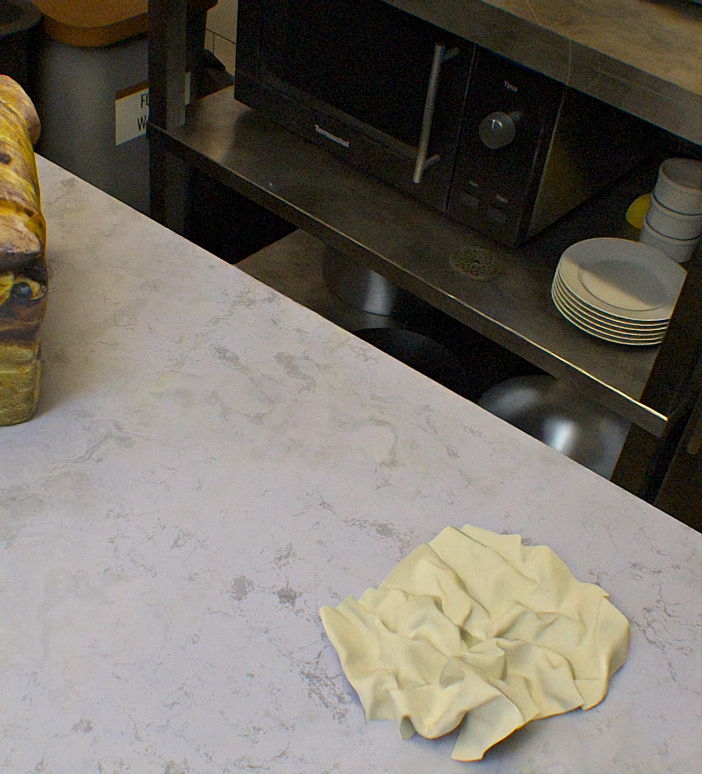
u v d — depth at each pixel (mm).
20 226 559
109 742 502
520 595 588
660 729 540
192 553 585
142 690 523
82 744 500
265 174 1585
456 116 1450
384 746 517
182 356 697
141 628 548
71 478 614
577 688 547
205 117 1682
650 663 568
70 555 575
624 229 1590
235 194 2100
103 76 1624
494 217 1482
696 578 613
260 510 613
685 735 540
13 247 551
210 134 1647
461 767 513
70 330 703
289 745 511
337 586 581
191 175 1902
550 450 674
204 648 544
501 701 498
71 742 500
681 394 1299
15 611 547
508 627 561
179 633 548
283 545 596
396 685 522
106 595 560
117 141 1715
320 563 591
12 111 626
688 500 1333
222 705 522
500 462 662
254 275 1995
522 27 1148
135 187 1805
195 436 648
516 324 1399
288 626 559
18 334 589
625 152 1633
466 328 1955
